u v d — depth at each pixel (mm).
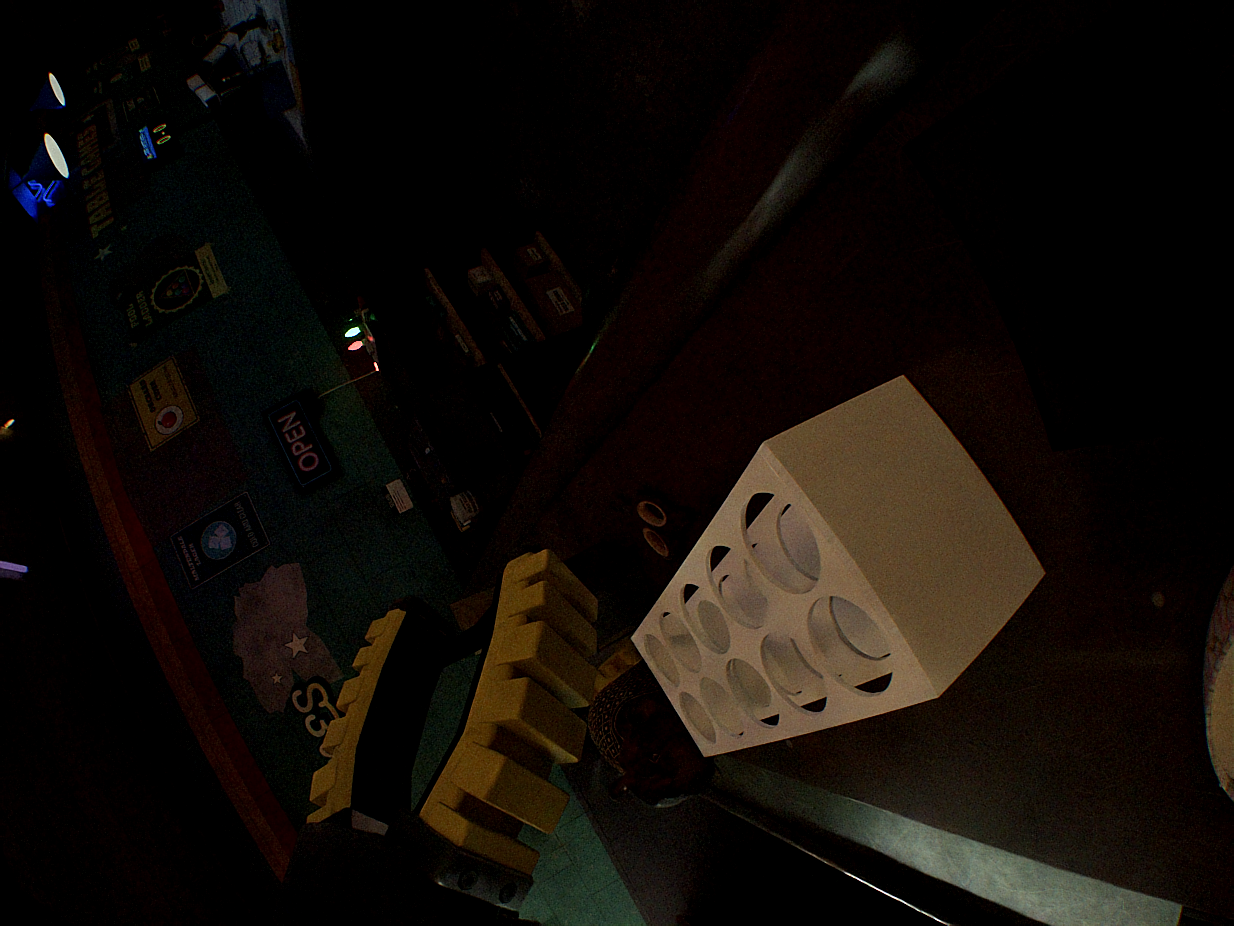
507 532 876
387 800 137
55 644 1834
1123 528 100
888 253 140
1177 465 67
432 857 96
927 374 157
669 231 212
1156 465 76
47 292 2128
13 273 2079
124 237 2195
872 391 164
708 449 324
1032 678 165
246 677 2281
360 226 2376
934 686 133
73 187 2121
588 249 1863
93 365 2185
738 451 298
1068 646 141
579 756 117
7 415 1920
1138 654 106
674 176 1246
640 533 462
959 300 125
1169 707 92
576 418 426
